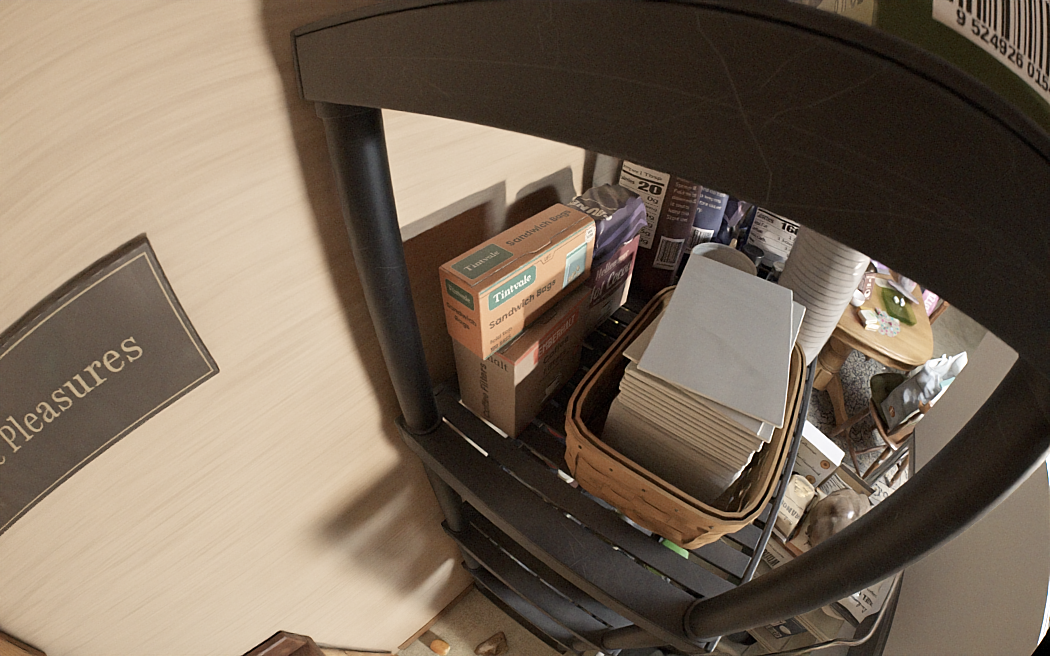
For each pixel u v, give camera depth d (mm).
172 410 246
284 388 340
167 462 250
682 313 340
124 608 200
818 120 62
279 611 444
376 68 156
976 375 609
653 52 81
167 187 195
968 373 664
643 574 301
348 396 413
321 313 345
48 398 135
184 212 212
